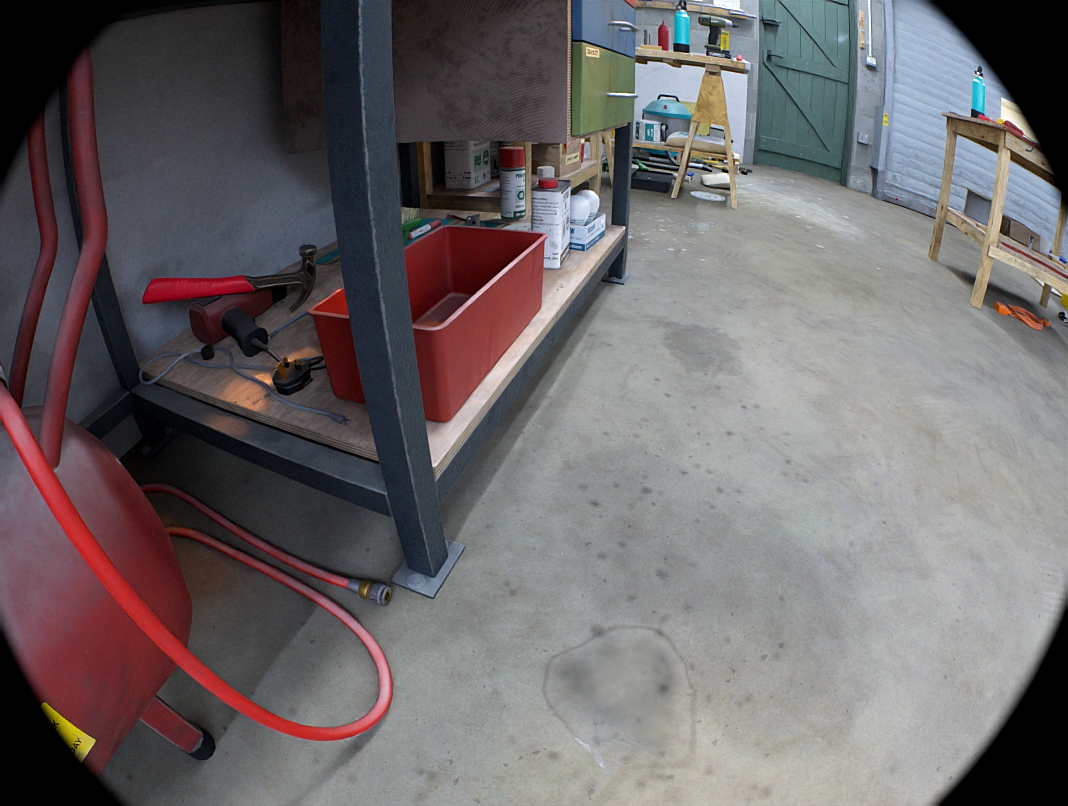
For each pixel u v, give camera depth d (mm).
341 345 598
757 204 2333
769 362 1045
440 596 600
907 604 532
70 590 226
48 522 228
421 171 1534
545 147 1731
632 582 615
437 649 539
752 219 2055
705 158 3484
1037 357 1155
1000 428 835
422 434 516
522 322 790
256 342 743
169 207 773
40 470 156
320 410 628
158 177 720
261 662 499
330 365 626
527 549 662
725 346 1097
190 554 620
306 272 861
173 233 804
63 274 578
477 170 1605
